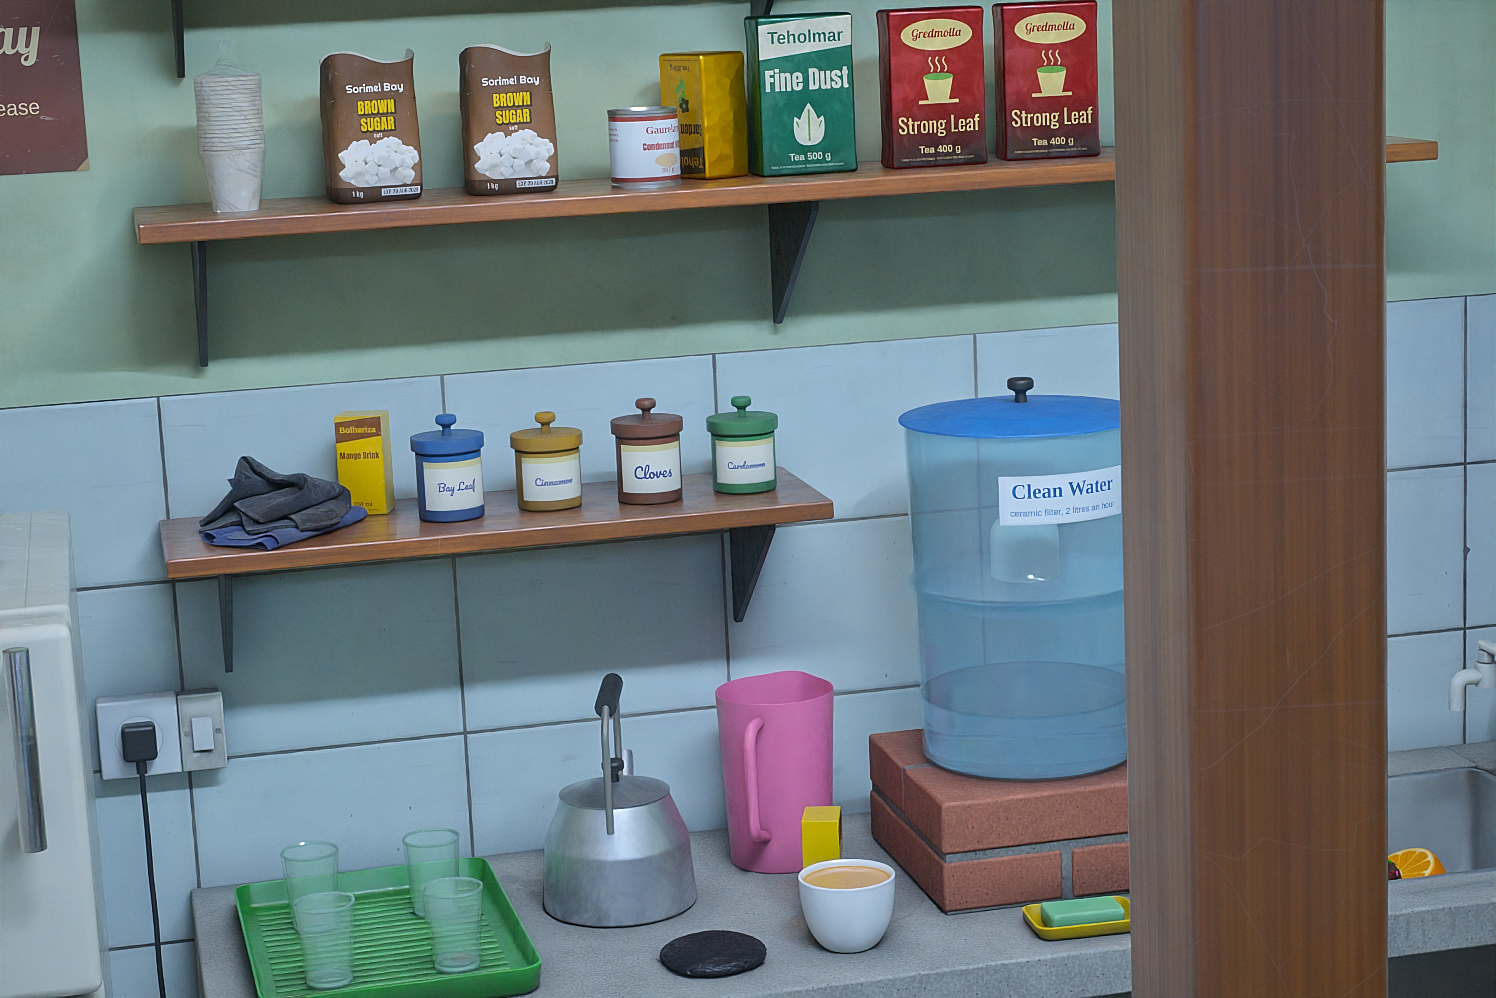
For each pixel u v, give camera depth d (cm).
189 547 284.3
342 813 310.8
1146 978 56.4
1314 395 52.0
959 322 317.3
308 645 306.8
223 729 303.0
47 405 296.1
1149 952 56.1
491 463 307.9
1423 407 332.1
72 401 296.6
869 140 311.4
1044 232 317.8
